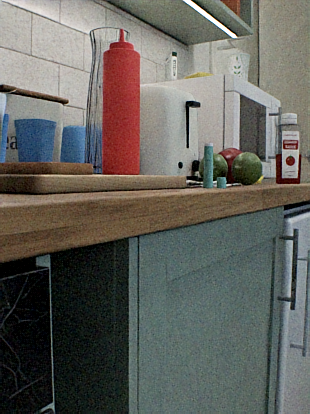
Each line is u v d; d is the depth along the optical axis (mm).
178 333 563
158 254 495
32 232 306
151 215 443
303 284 1102
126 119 570
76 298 494
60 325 513
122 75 565
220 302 681
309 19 1901
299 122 2038
